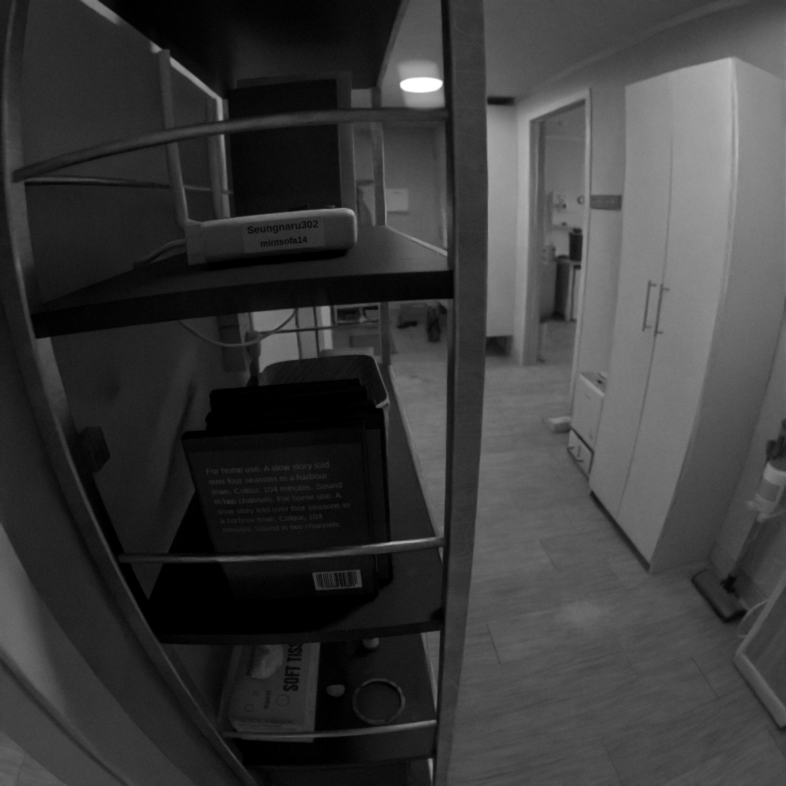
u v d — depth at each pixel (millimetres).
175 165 289
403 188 5036
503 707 1159
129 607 307
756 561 1339
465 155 212
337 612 359
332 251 334
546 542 1846
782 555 1208
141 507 405
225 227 300
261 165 510
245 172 511
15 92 166
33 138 230
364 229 706
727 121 951
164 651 336
